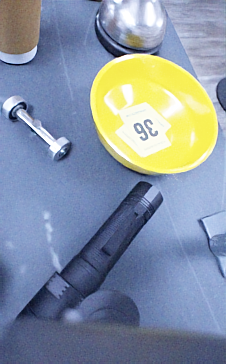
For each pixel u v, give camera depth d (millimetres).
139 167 182
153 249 203
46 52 235
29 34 192
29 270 172
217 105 1601
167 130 239
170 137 238
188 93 232
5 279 166
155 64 222
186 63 287
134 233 177
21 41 193
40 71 226
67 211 193
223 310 204
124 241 170
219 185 244
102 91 210
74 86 232
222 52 1793
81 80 236
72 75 235
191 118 237
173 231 213
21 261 172
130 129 226
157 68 226
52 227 186
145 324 183
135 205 180
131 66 218
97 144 219
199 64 1679
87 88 235
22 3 163
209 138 211
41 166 198
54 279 152
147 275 195
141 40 239
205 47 1756
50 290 147
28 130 205
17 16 170
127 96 234
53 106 219
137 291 189
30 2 167
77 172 205
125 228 170
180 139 235
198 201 231
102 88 207
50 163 201
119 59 205
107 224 176
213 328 197
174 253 207
